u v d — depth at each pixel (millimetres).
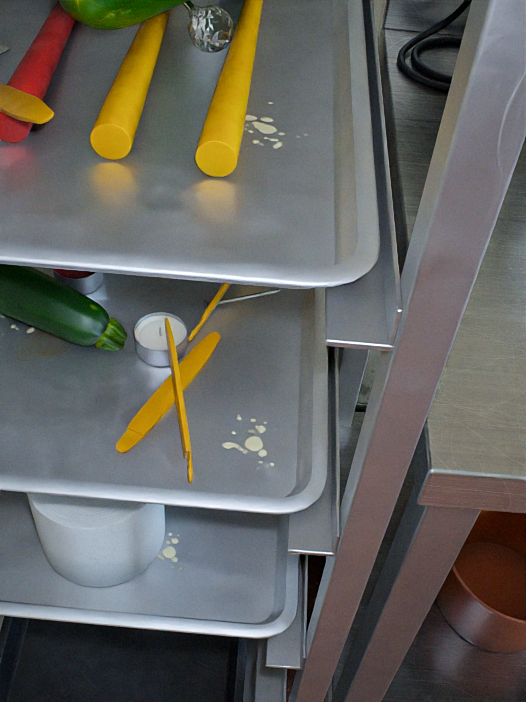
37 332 599
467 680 1044
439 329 339
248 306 632
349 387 1242
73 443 534
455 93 272
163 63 504
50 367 577
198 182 421
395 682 1037
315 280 349
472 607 1014
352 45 500
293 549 494
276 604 665
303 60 517
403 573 637
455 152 275
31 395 559
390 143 746
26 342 592
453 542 597
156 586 670
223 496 493
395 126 737
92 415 550
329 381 588
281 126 462
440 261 312
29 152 430
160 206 405
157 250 382
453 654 1067
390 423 389
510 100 259
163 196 411
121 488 493
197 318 619
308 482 504
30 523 702
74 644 1117
